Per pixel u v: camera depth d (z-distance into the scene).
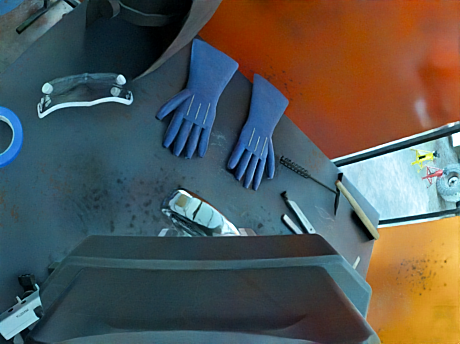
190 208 0.142
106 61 0.625
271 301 0.073
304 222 0.841
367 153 1.310
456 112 0.906
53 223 0.507
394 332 1.373
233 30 1.083
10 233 0.456
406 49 0.831
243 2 0.965
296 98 1.236
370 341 0.055
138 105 0.651
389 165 2.974
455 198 3.472
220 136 0.757
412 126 1.065
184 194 0.147
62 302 0.066
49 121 0.535
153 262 0.091
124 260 0.090
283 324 0.062
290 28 0.971
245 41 1.101
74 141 0.558
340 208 0.970
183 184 0.676
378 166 2.826
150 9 0.679
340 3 0.817
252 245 0.105
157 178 0.644
